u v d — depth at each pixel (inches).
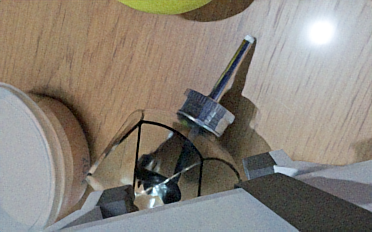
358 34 8.28
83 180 12.09
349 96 8.51
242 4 9.40
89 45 11.87
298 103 9.04
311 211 2.68
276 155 5.49
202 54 10.07
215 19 9.78
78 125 12.23
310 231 2.36
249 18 9.36
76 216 5.01
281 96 9.21
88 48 11.91
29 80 13.32
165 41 10.56
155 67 10.82
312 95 8.87
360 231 2.21
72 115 12.33
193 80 10.29
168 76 10.65
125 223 3.66
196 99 8.66
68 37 12.24
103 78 11.77
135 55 11.10
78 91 12.32
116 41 11.36
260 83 9.42
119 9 11.17
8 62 13.71
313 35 8.71
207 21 9.90
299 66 8.93
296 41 8.90
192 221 3.40
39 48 12.91
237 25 9.52
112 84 11.63
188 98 8.85
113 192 5.59
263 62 9.32
